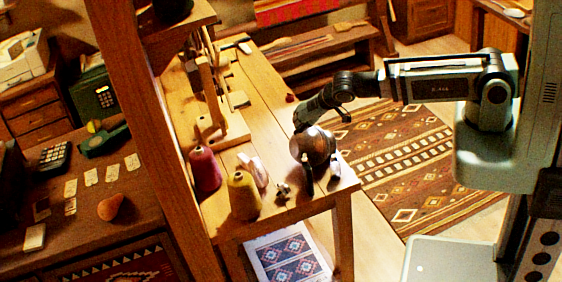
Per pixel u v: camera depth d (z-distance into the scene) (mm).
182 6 1132
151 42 1122
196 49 2351
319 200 1621
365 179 2664
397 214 2426
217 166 1700
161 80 2439
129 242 1468
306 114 1408
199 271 1597
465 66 1143
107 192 1527
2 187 1457
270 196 1656
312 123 1423
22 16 2868
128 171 1596
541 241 1186
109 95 2943
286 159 1794
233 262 1700
